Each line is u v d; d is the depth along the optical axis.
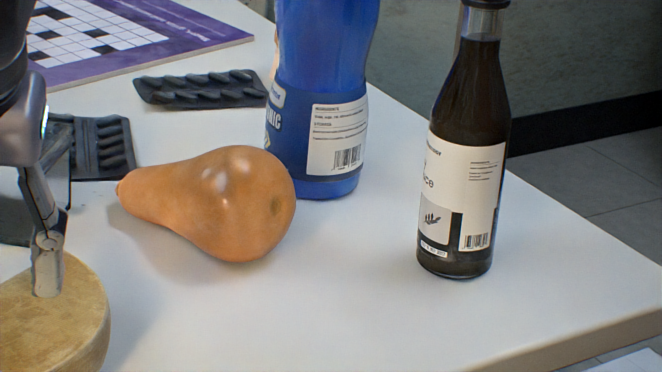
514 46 2.525
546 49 2.582
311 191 0.764
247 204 0.652
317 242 0.718
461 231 0.673
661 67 2.820
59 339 0.556
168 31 1.019
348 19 0.712
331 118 0.741
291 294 0.662
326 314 0.647
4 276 0.654
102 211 0.731
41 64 0.926
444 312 0.659
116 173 0.770
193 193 0.662
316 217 0.747
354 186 0.782
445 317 0.654
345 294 0.667
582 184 2.572
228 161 0.659
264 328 0.629
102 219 0.722
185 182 0.671
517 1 2.474
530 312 0.666
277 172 0.671
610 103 2.770
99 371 0.583
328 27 0.712
